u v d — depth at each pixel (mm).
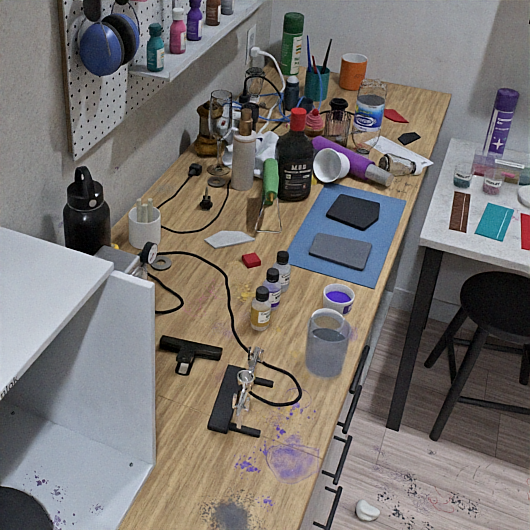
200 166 1854
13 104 1235
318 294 1471
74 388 1109
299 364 1307
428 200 2515
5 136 1235
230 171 1880
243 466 1124
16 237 1008
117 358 1031
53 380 1124
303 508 1065
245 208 1734
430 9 2225
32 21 1232
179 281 1502
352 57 2332
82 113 1410
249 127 1727
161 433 1176
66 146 1426
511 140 2296
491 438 2254
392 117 2141
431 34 2257
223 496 1080
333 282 1503
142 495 1080
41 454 1126
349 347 1345
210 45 1674
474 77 2259
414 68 2328
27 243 996
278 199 1769
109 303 985
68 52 1315
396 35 2306
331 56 2433
